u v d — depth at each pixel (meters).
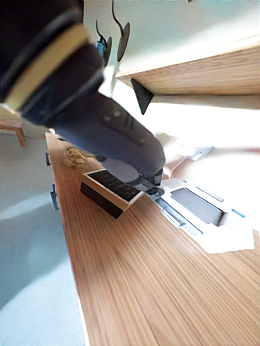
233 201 0.284
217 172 0.383
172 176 0.531
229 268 0.182
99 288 0.113
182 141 0.427
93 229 0.169
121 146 0.065
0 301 0.413
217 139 0.369
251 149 0.311
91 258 0.134
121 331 0.094
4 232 0.607
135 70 0.389
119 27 0.668
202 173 0.422
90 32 0.977
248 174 0.323
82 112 0.051
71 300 0.468
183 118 0.448
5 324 0.377
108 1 0.713
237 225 0.182
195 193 0.269
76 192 0.231
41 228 0.684
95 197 0.206
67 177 0.268
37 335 0.377
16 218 0.691
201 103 0.390
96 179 0.189
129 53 0.634
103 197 0.189
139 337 0.094
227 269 0.179
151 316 0.107
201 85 0.329
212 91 0.341
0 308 0.400
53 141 0.469
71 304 0.458
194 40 0.378
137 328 0.098
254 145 0.305
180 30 0.408
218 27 0.327
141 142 0.071
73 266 0.123
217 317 0.122
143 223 0.211
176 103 0.461
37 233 0.653
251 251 0.235
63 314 0.430
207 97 0.374
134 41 0.591
